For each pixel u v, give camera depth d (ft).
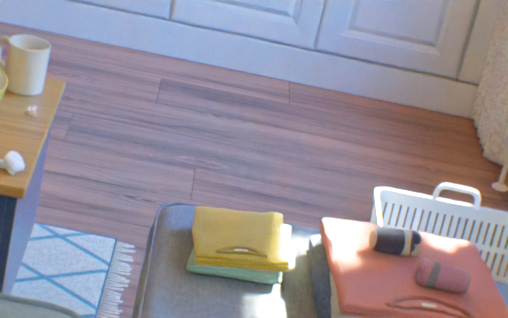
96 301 10.431
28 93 9.643
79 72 14.212
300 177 13.084
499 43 14.576
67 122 13.113
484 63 15.037
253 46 15.017
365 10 14.851
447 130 14.835
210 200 12.299
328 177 13.208
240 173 12.899
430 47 15.011
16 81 9.604
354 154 13.798
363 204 12.848
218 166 12.936
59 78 13.977
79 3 14.911
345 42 14.986
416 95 15.181
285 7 14.860
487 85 14.755
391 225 11.262
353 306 7.484
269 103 14.502
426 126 14.815
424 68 15.074
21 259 9.767
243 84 14.815
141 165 12.631
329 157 13.614
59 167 12.271
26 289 10.371
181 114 13.804
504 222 11.244
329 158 13.594
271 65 15.093
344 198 12.878
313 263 8.189
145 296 7.896
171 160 12.847
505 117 14.050
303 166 13.311
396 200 11.194
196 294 7.932
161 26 14.958
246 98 14.496
